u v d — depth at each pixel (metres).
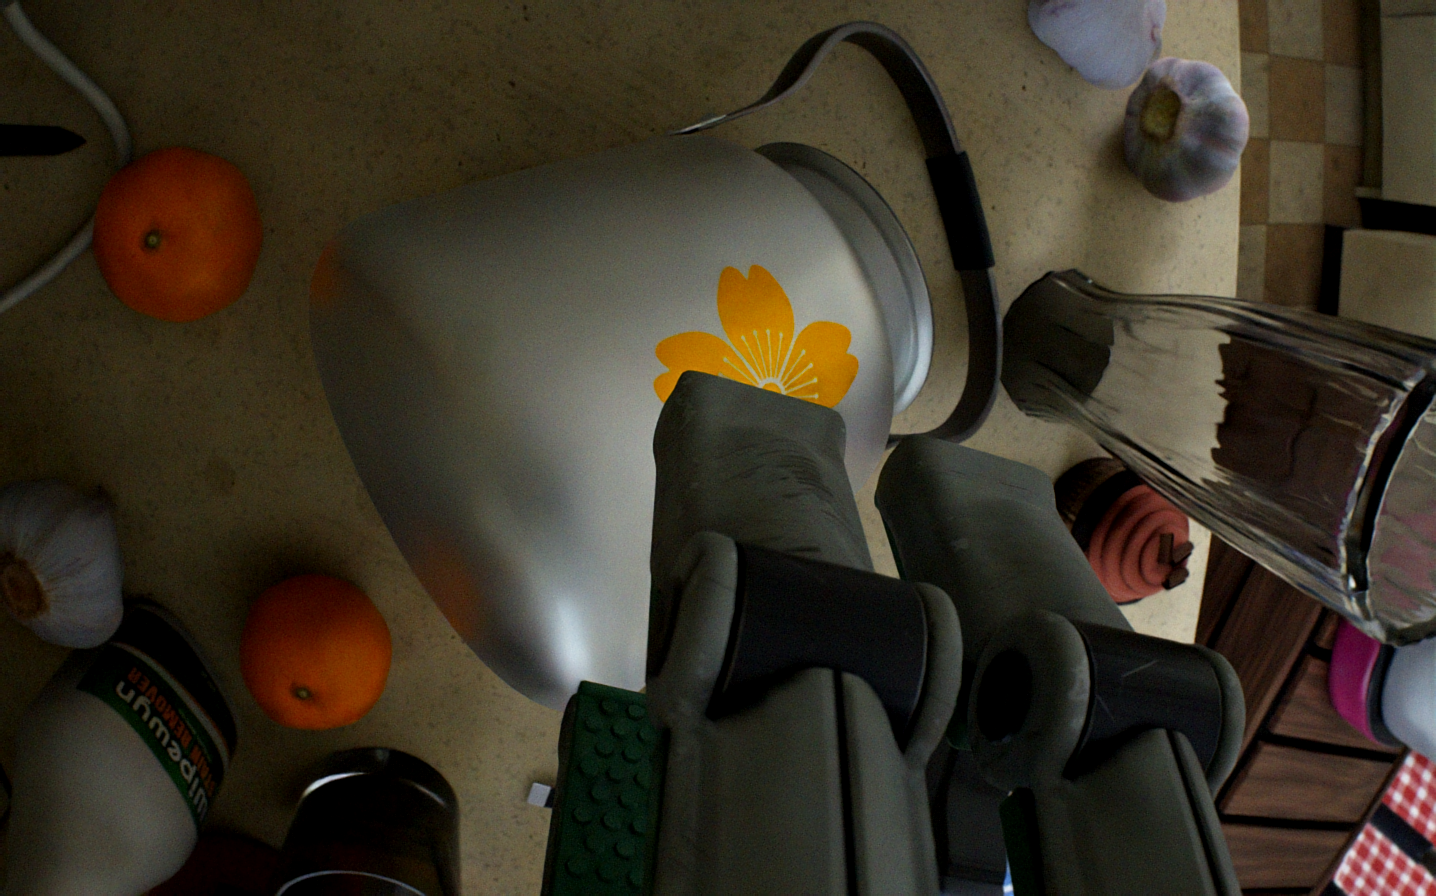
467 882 0.397
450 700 0.366
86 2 0.258
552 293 0.184
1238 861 0.595
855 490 0.255
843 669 0.063
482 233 0.190
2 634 0.317
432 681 0.362
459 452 0.174
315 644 0.297
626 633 0.192
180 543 0.324
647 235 0.201
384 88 0.292
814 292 0.217
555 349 0.178
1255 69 1.316
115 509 0.309
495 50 0.296
